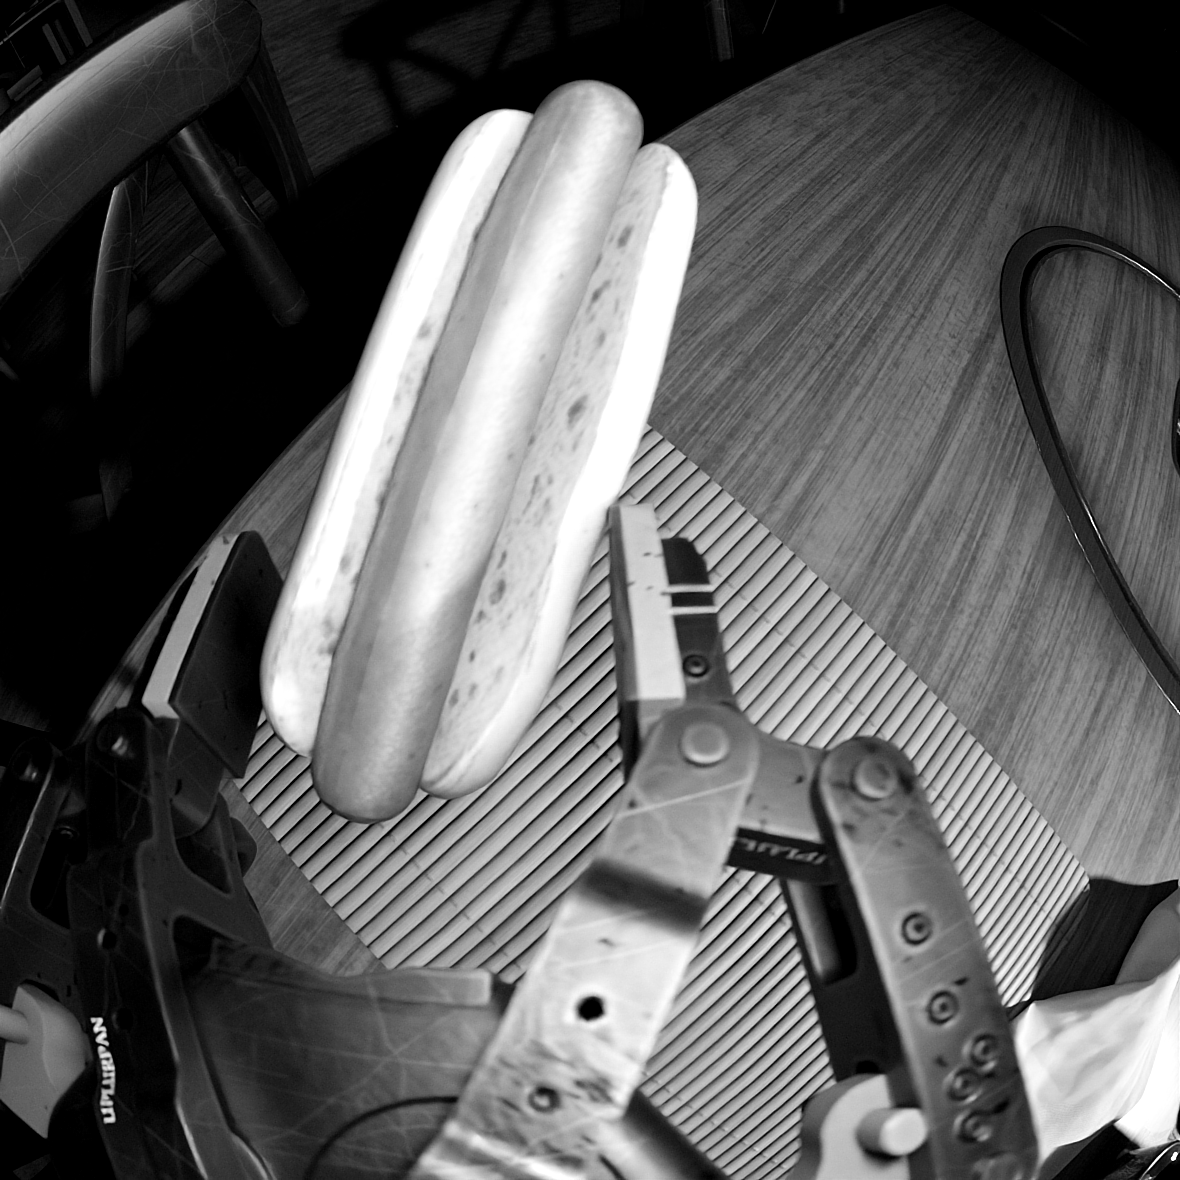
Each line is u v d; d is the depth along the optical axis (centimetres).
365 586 8.9
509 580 10.1
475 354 8.4
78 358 117.4
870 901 5.2
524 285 8.3
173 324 118.3
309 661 9.4
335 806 8.8
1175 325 28.8
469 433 8.6
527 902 19.0
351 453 9.1
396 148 134.9
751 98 32.4
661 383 24.9
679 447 24.1
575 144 7.7
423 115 125.6
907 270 27.6
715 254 27.3
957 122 33.9
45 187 16.7
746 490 23.6
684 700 7.5
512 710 9.4
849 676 21.1
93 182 19.0
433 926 18.7
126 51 14.7
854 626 21.6
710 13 37.3
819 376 25.2
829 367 25.4
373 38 95.6
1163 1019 15.7
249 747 9.1
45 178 16.3
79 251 132.0
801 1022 17.6
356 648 8.8
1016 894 18.6
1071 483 24.4
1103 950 17.8
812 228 28.2
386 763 8.8
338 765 8.7
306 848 19.3
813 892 7.1
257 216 29.5
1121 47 57.3
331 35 88.4
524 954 18.5
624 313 9.0
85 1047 5.1
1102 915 18.3
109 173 19.4
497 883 19.2
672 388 24.9
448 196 8.3
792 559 22.3
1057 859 18.9
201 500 41.5
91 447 109.1
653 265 8.7
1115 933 18.0
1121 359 27.0
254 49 20.1
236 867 7.7
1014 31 112.1
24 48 128.4
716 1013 17.8
